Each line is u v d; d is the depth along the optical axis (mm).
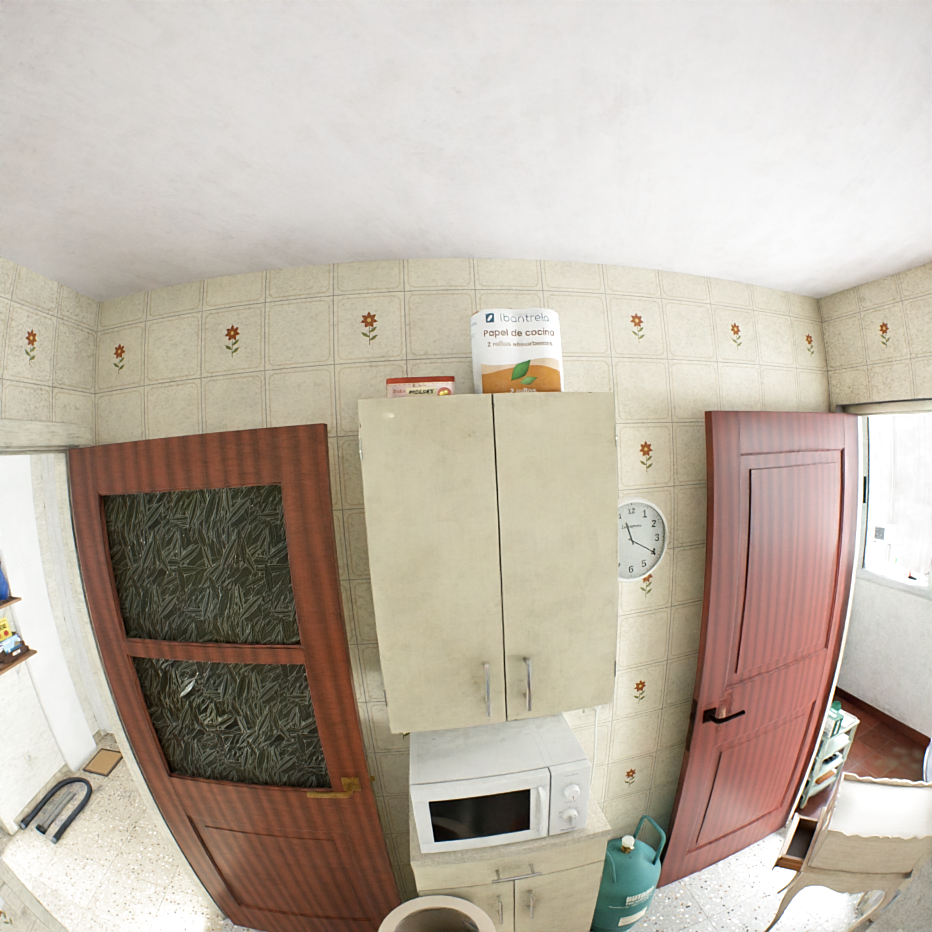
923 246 703
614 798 1351
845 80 301
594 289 1214
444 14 348
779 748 1323
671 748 1365
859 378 1202
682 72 423
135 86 327
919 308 877
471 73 467
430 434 874
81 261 751
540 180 771
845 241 842
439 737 1083
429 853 898
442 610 901
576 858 937
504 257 1167
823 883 681
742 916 977
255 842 1037
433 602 897
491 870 906
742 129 527
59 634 2052
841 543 1285
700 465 1294
